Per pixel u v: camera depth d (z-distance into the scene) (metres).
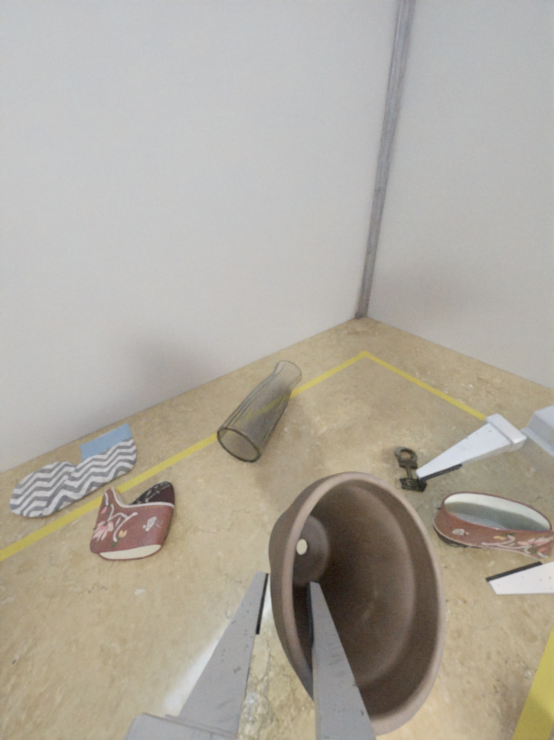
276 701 0.203
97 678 0.221
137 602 0.261
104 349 0.407
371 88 0.457
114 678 0.220
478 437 0.189
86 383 0.416
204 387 0.547
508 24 0.343
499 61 0.362
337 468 0.366
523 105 0.360
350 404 0.470
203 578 0.273
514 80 0.358
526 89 0.352
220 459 0.394
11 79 0.244
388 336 0.664
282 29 0.344
